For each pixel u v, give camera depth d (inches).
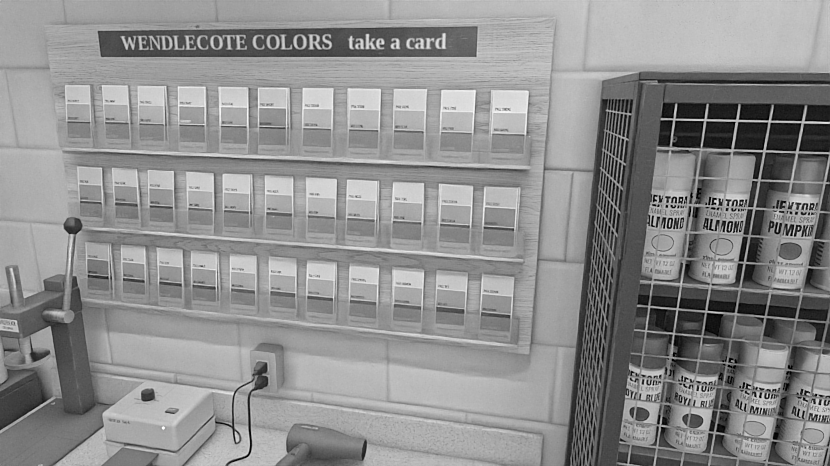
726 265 31.97
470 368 50.51
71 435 54.15
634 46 41.10
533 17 42.12
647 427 35.46
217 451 52.67
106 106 50.89
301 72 46.47
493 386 50.45
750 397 30.34
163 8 48.48
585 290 45.30
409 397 52.64
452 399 51.69
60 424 55.91
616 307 30.89
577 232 45.37
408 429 52.70
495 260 45.35
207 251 52.51
